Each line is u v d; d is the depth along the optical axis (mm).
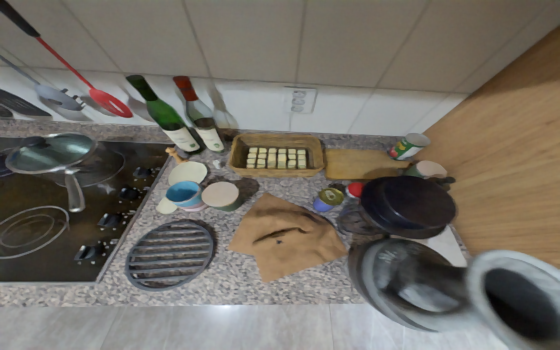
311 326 960
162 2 282
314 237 401
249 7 287
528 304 155
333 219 461
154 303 332
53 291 334
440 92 440
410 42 334
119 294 338
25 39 334
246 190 499
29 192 448
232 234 421
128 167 515
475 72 389
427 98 456
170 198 382
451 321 138
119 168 511
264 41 334
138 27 315
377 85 423
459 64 373
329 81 412
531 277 154
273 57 362
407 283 217
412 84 418
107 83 422
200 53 356
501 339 120
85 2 283
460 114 469
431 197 252
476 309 131
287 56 360
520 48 342
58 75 403
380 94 446
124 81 416
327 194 409
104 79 412
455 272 176
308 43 337
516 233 348
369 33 321
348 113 509
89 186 469
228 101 470
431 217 232
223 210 424
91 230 401
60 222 407
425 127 564
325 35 324
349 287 368
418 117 522
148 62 374
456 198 468
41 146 396
